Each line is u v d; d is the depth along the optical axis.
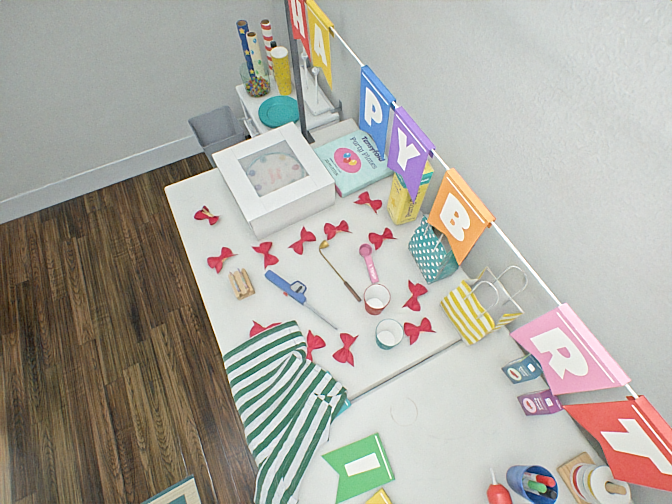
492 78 0.705
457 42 0.750
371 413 0.894
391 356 0.957
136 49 1.637
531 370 0.826
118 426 1.548
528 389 0.918
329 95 1.559
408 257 1.092
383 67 1.058
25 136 1.722
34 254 1.933
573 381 0.472
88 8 1.439
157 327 1.747
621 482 0.750
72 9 1.418
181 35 1.676
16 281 1.861
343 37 1.212
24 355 1.688
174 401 1.593
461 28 0.724
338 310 1.016
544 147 0.661
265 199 1.037
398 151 0.651
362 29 1.077
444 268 1.001
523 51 0.619
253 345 0.958
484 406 0.900
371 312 0.980
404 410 0.897
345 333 0.975
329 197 1.128
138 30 1.580
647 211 0.541
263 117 1.440
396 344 0.882
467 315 0.885
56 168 1.925
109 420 1.559
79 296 1.822
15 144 1.731
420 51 0.872
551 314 0.453
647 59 0.462
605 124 0.544
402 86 1.008
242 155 1.114
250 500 1.425
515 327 0.993
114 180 2.137
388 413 0.894
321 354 0.960
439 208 0.603
